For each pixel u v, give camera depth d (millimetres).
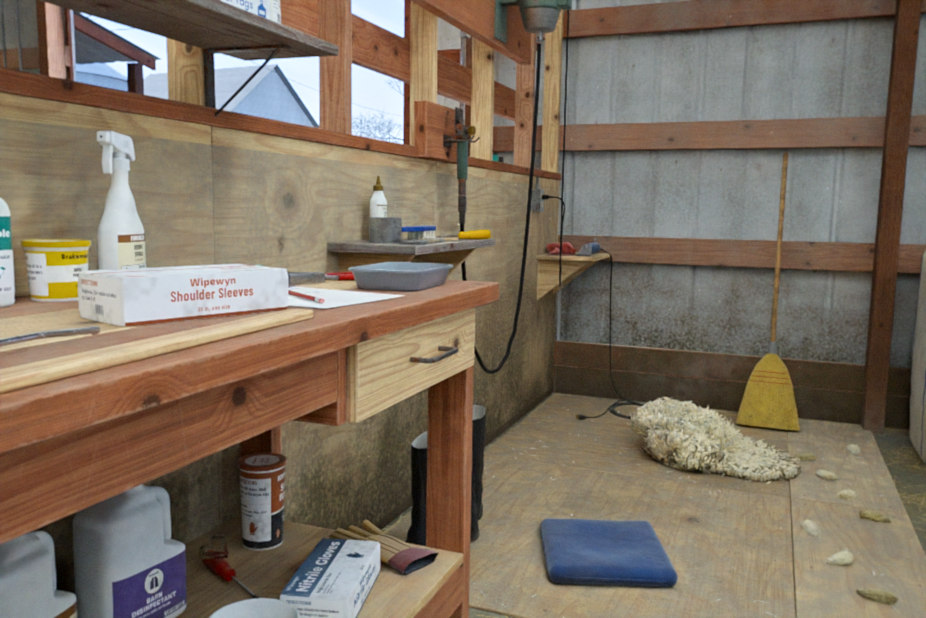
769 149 4111
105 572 1291
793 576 2321
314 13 2235
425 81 2805
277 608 1274
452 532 1691
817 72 3995
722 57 4145
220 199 1753
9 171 1275
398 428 2677
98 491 746
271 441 1836
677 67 4230
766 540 2565
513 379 3863
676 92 4245
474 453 2622
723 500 2910
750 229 4184
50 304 1191
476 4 3008
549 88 4384
